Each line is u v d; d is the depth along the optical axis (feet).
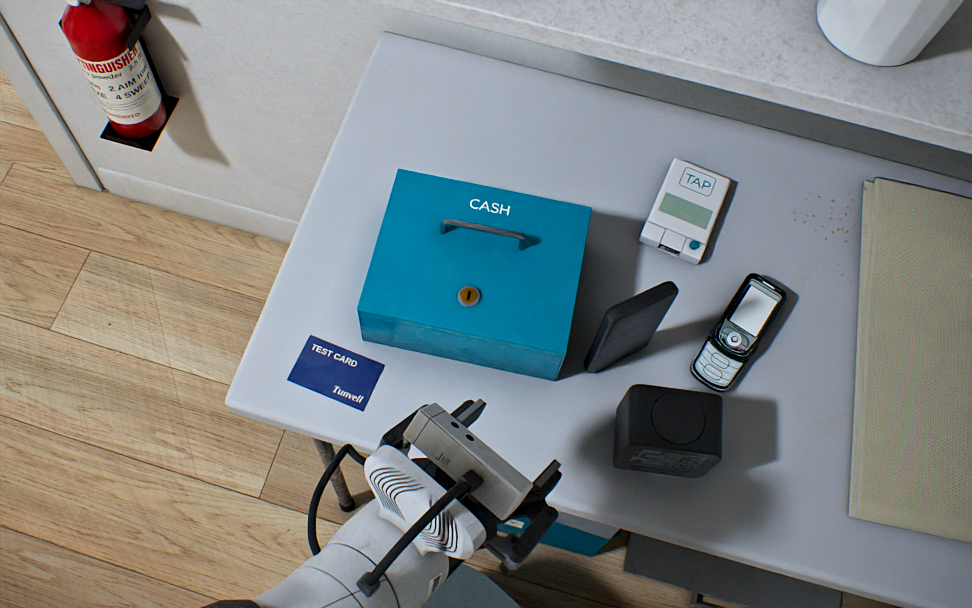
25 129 6.311
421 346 3.030
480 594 4.106
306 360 3.059
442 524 1.851
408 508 1.891
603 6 2.134
